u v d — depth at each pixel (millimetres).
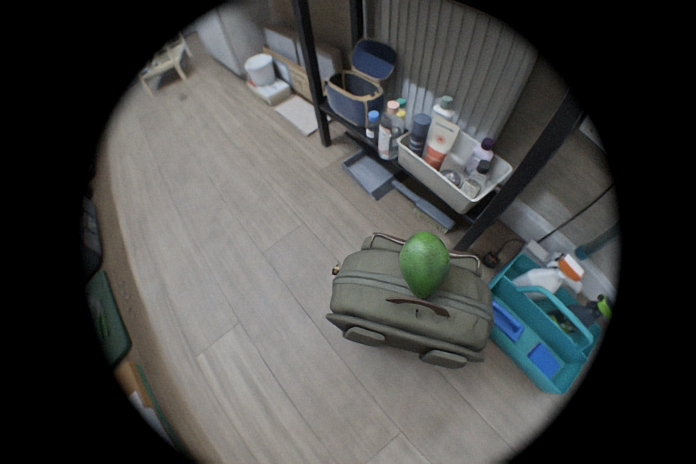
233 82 1384
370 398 645
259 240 884
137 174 1104
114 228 968
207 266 853
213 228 922
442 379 651
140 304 804
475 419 597
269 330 744
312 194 957
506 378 635
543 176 628
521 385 621
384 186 943
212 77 1447
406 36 604
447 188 599
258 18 1086
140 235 937
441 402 626
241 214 940
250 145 1108
